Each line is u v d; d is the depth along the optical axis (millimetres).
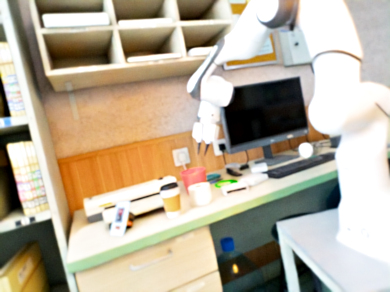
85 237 871
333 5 653
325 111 615
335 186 1725
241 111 1387
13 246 1161
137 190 1075
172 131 1456
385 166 655
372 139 666
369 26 2054
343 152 690
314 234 767
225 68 1561
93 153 1293
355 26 1996
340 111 599
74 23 963
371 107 634
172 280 833
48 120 1233
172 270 834
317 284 1144
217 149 1534
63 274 1234
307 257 694
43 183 910
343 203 707
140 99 1392
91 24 985
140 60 1052
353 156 663
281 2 687
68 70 971
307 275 1649
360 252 638
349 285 537
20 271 939
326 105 614
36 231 1194
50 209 904
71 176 1259
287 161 1396
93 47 1183
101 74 1087
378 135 662
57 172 1146
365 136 682
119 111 1352
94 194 1297
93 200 1022
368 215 635
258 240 1501
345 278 560
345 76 629
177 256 840
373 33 2070
